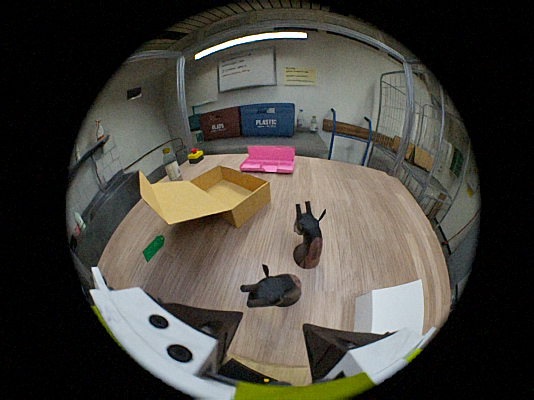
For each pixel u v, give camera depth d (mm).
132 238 249
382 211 330
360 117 885
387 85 464
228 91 938
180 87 391
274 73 767
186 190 284
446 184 725
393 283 163
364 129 938
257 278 213
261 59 663
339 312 152
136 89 390
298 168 536
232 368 66
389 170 525
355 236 272
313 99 903
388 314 89
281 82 838
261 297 121
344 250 247
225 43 455
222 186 440
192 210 207
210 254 247
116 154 572
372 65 412
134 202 651
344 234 279
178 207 200
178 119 1173
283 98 952
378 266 204
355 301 161
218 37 179
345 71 599
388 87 515
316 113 992
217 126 917
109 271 126
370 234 271
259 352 108
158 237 267
